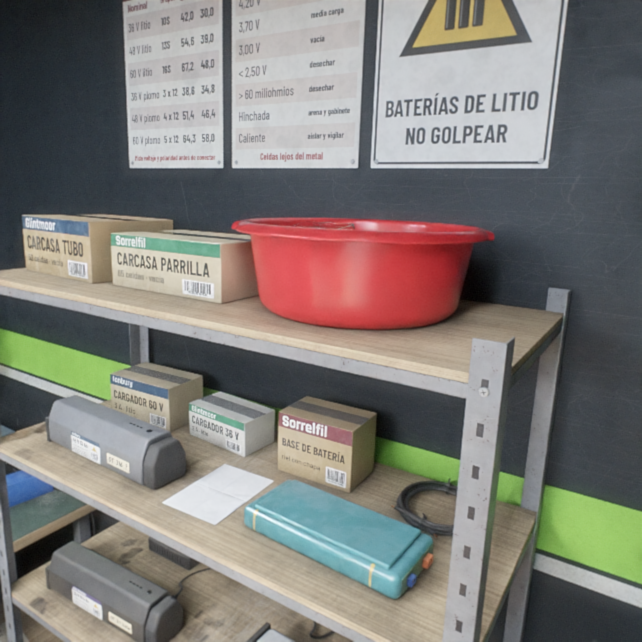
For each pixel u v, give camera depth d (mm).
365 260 706
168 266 962
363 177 1112
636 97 841
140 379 1328
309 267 730
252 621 1225
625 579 970
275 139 1209
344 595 784
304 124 1163
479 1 936
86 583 1223
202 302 915
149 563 1405
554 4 877
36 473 1127
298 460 1104
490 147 967
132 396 1337
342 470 1053
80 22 1489
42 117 1651
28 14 1604
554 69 892
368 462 1115
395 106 1048
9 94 1723
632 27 828
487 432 583
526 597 1019
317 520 881
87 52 1494
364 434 1076
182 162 1371
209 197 1345
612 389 929
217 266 899
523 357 663
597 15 850
